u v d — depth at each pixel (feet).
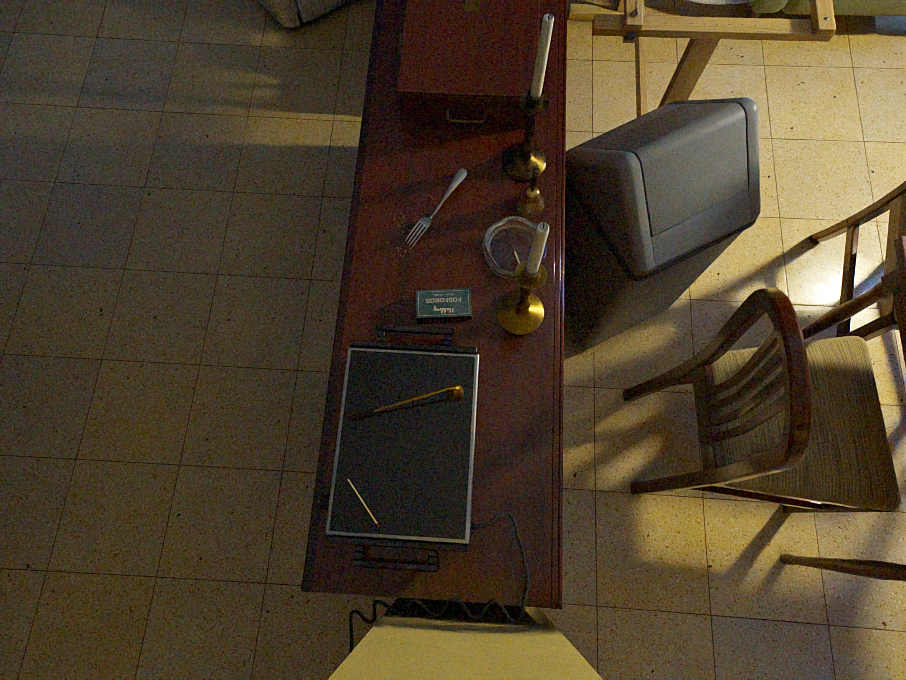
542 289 3.899
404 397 3.548
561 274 3.929
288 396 6.452
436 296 3.823
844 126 7.370
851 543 5.935
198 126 7.504
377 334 3.676
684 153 4.160
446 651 2.540
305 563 3.414
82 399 6.474
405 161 4.204
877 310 6.655
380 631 2.888
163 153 7.392
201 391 6.482
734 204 4.515
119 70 7.771
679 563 5.895
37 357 6.623
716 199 4.436
